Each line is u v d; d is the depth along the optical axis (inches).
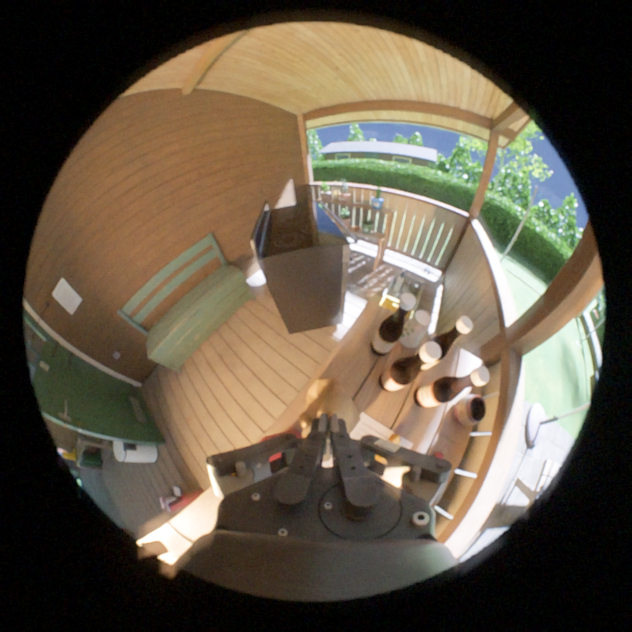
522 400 5.89
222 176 43.37
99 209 13.43
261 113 33.29
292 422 13.27
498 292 15.10
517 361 8.45
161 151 19.95
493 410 8.65
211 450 33.21
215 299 54.26
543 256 56.57
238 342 58.42
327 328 58.64
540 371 24.86
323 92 24.54
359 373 15.73
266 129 40.83
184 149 25.56
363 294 67.24
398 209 59.87
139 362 44.33
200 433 36.51
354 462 2.05
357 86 18.57
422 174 121.89
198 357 55.29
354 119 43.38
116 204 18.06
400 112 27.83
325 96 27.15
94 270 19.60
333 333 57.07
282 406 42.84
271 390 46.26
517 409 5.71
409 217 59.13
